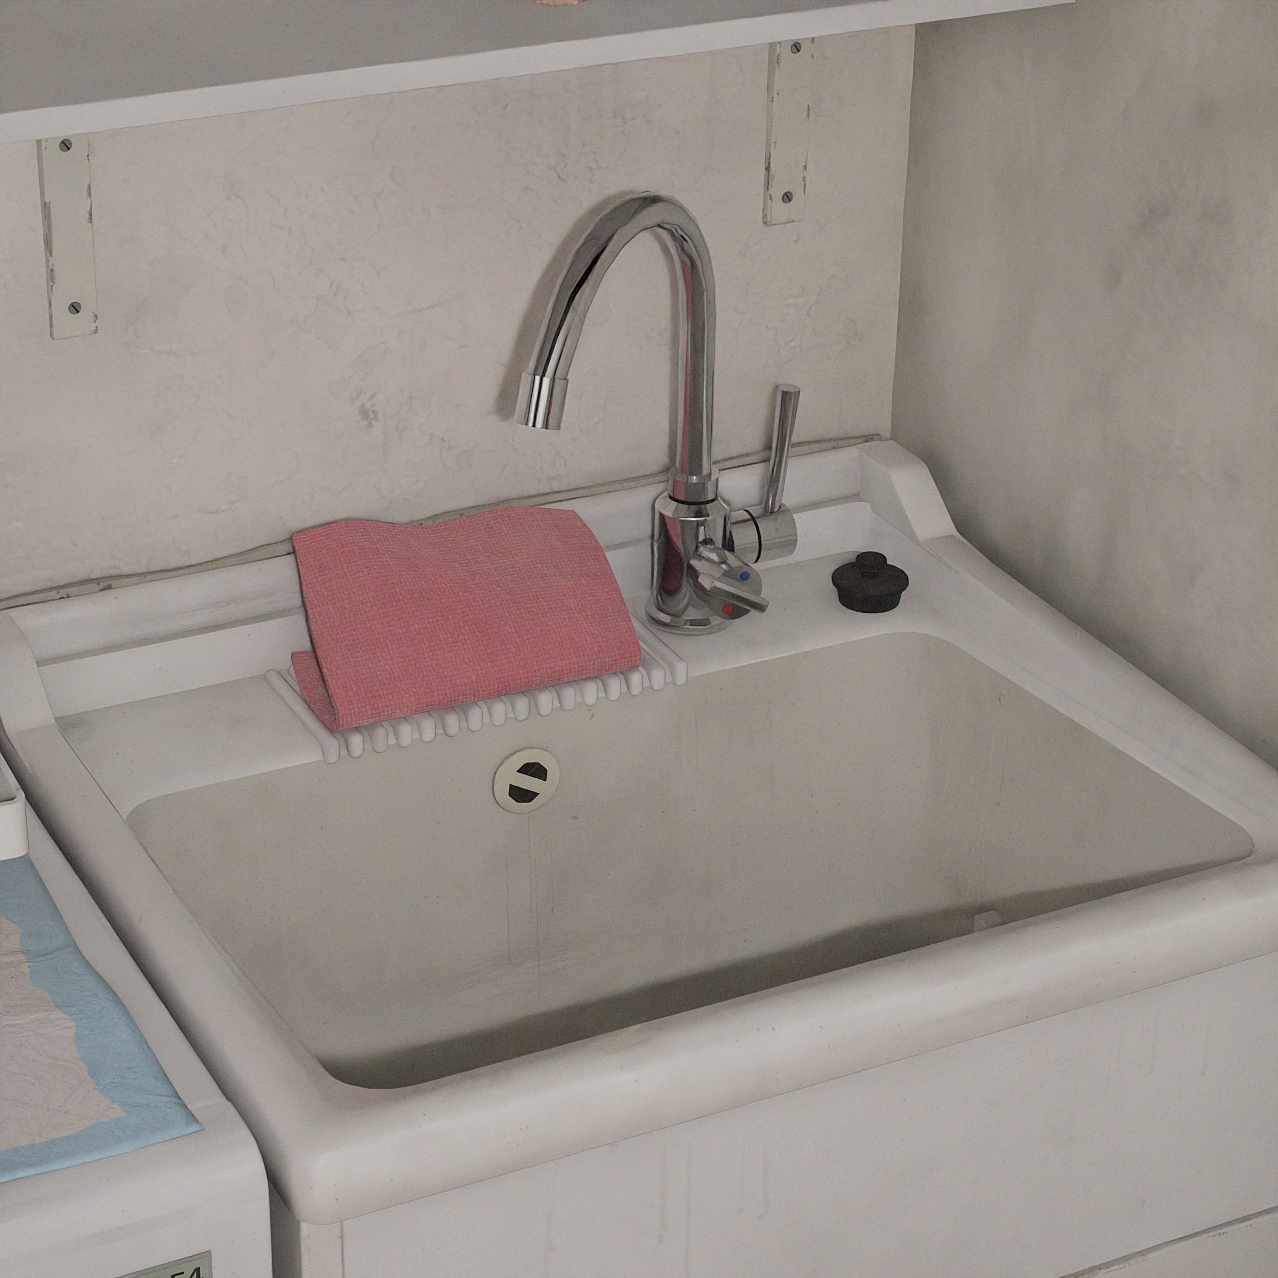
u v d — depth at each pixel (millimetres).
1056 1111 1603
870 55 1921
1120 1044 1604
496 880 1846
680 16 1641
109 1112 1400
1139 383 1786
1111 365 1808
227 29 1605
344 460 1871
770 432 2005
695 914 1922
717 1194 1517
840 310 1989
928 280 1969
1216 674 1775
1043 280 1854
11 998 1477
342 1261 1423
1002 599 1873
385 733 1771
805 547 1982
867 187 1960
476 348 1881
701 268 1793
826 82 1915
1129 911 1566
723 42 1640
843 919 1977
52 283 1731
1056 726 1812
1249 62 1642
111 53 1565
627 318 1920
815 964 1979
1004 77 1850
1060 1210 1636
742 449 2001
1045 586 1917
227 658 1824
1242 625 1743
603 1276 1505
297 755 1758
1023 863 1863
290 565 1832
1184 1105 1646
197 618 1814
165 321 1780
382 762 1781
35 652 1776
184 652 1811
